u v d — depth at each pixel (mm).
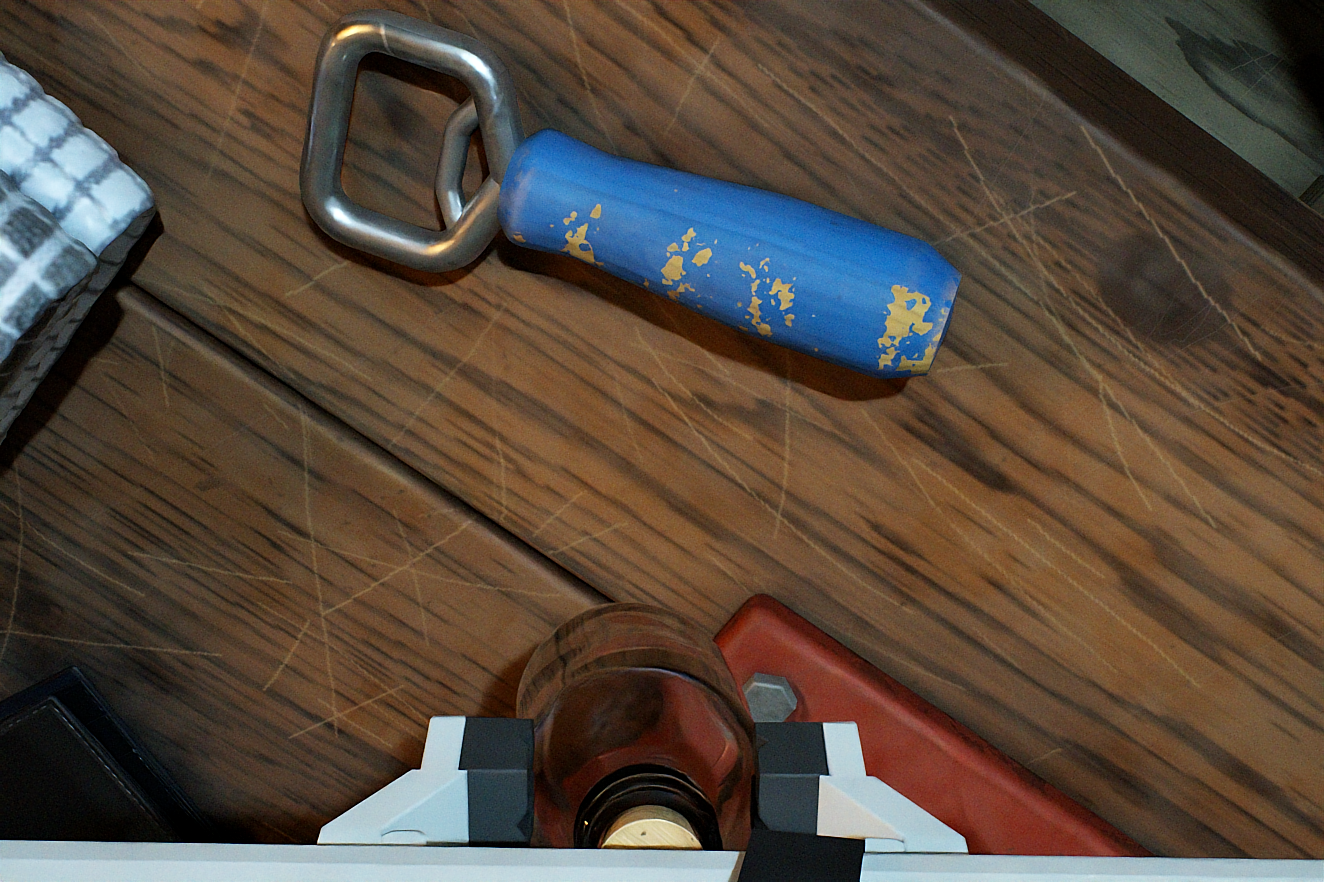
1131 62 1131
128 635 540
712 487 481
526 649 516
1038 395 453
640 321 463
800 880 237
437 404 485
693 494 483
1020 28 435
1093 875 245
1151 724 490
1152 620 475
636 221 423
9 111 436
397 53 428
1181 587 470
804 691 489
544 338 471
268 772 555
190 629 535
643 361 468
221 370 493
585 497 490
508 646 517
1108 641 481
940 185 433
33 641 548
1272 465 450
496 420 484
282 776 554
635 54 432
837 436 468
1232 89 1127
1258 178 455
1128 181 424
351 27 428
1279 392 441
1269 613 468
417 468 496
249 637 532
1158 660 481
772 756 286
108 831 552
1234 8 1105
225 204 470
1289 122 1130
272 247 473
